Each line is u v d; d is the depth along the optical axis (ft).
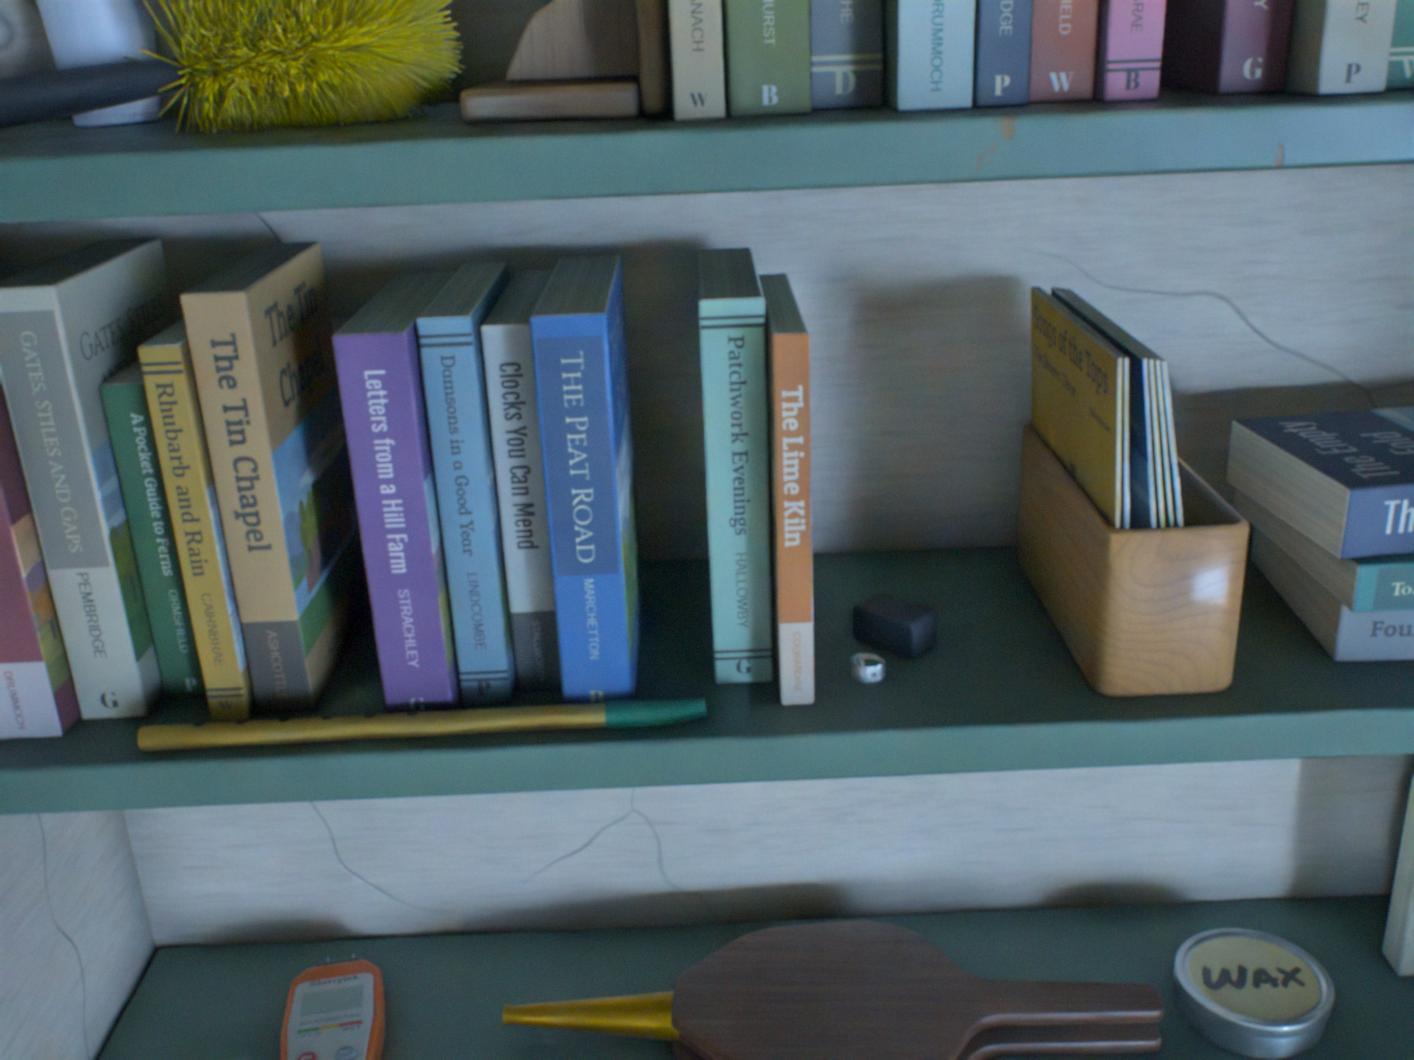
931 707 2.338
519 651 2.409
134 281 2.431
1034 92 2.061
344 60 2.188
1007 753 2.287
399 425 2.158
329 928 3.373
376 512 2.212
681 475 2.953
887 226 2.760
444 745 2.280
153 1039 3.057
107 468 2.289
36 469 2.236
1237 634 2.553
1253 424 2.627
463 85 2.640
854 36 2.077
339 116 2.195
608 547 2.237
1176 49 2.235
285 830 3.268
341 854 3.299
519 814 3.264
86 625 2.342
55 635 2.340
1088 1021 2.866
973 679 2.427
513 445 2.268
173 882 3.314
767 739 2.269
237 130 2.176
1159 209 2.759
